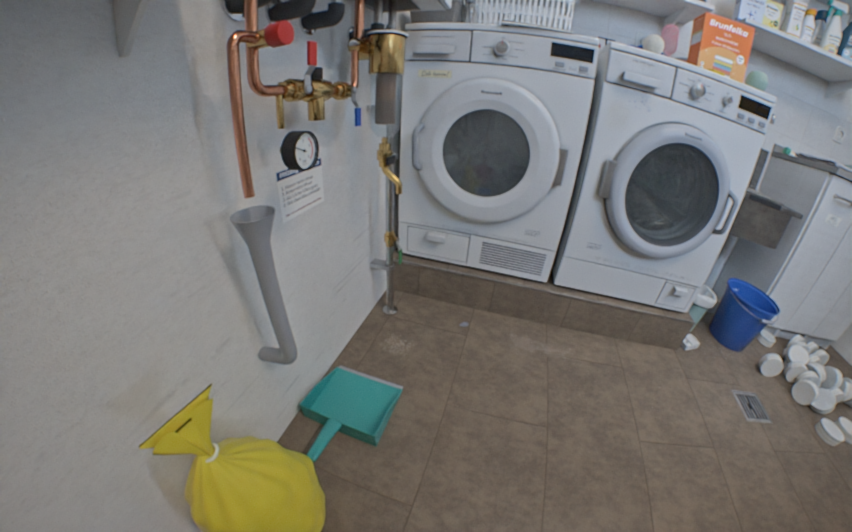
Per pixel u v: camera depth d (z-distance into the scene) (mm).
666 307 922
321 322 776
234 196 420
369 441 650
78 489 181
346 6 532
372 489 559
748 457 512
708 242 759
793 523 321
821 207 627
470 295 1134
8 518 105
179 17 232
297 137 380
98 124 193
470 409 766
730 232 887
